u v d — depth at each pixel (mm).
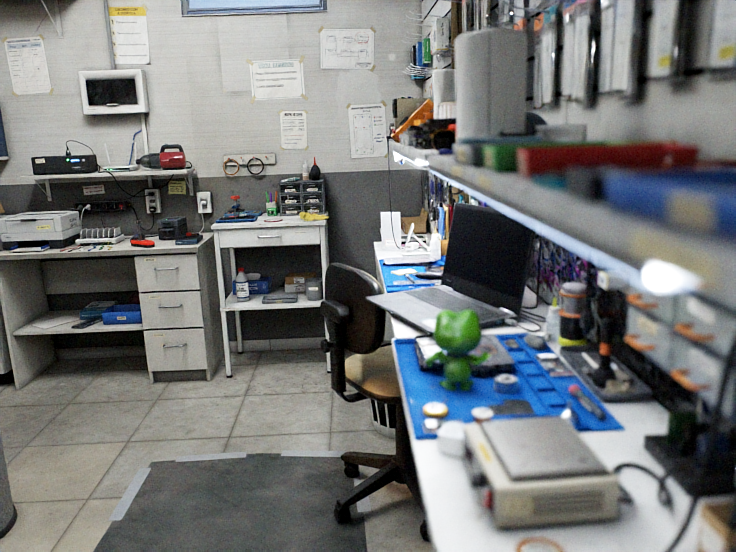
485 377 1214
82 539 2158
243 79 3591
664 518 774
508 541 742
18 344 3481
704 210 319
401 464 2274
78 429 2973
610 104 1209
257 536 2138
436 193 2856
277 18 3524
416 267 2176
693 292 725
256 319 3909
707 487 811
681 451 870
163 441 2826
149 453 2724
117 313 3484
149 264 3318
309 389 3331
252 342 3933
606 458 915
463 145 934
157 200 3687
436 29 2585
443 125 1505
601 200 466
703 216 320
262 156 3676
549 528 763
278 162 3700
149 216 3748
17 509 2347
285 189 3717
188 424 2982
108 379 3571
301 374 3539
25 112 3596
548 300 1687
